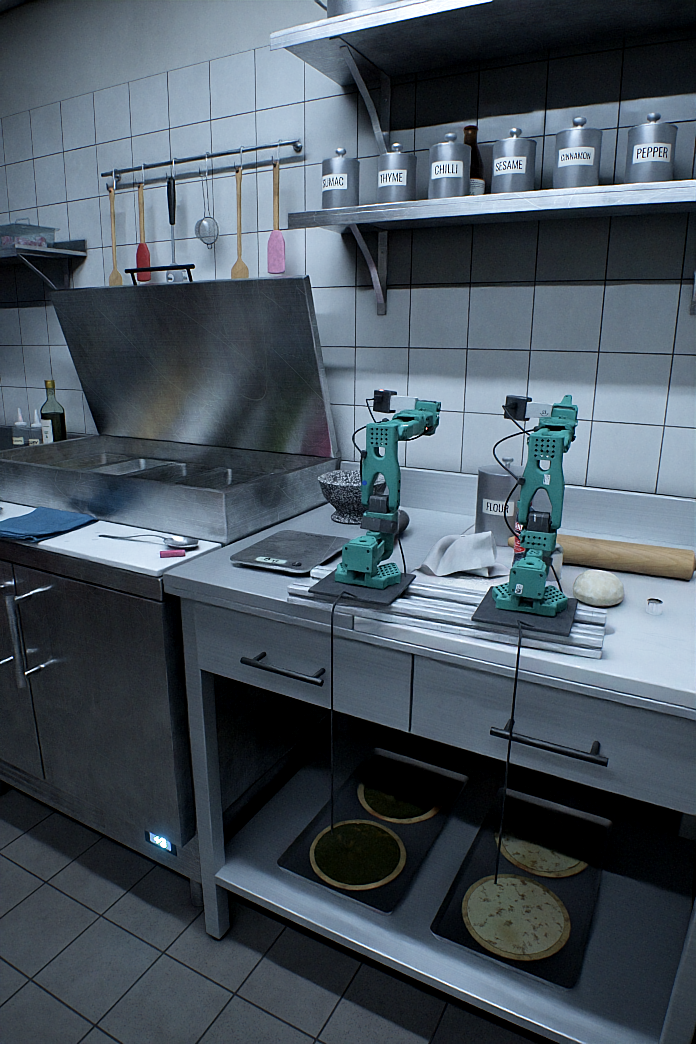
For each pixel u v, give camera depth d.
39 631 1.452
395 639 1.002
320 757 1.813
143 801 1.415
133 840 1.558
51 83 1.971
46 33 1.936
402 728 1.047
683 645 0.932
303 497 1.635
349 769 1.762
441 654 0.970
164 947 1.440
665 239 1.300
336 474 1.614
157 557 1.297
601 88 1.288
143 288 1.744
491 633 0.946
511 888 1.352
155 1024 1.265
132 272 1.744
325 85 1.560
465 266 1.506
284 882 1.383
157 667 1.284
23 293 2.242
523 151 1.238
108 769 1.450
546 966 1.183
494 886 1.357
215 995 1.330
